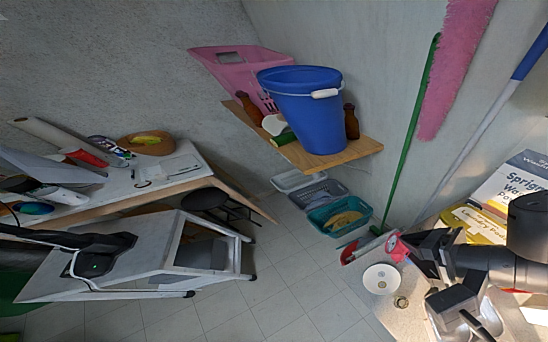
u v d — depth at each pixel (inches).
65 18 23.83
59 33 24.38
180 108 36.58
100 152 33.34
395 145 27.52
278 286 47.26
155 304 43.68
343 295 46.36
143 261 26.91
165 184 30.98
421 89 17.21
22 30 23.00
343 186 59.15
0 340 36.84
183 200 43.31
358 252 21.08
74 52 25.99
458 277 7.51
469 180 21.98
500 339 11.59
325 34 22.27
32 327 40.02
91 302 43.51
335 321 42.61
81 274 23.79
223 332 40.55
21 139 29.35
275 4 24.93
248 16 31.95
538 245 4.43
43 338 38.85
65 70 26.70
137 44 28.22
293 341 39.91
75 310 42.35
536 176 12.15
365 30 18.21
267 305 44.32
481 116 16.03
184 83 34.16
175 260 38.68
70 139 30.05
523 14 10.58
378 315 13.95
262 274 49.13
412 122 20.35
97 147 34.64
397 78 19.38
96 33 25.76
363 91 24.41
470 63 13.97
